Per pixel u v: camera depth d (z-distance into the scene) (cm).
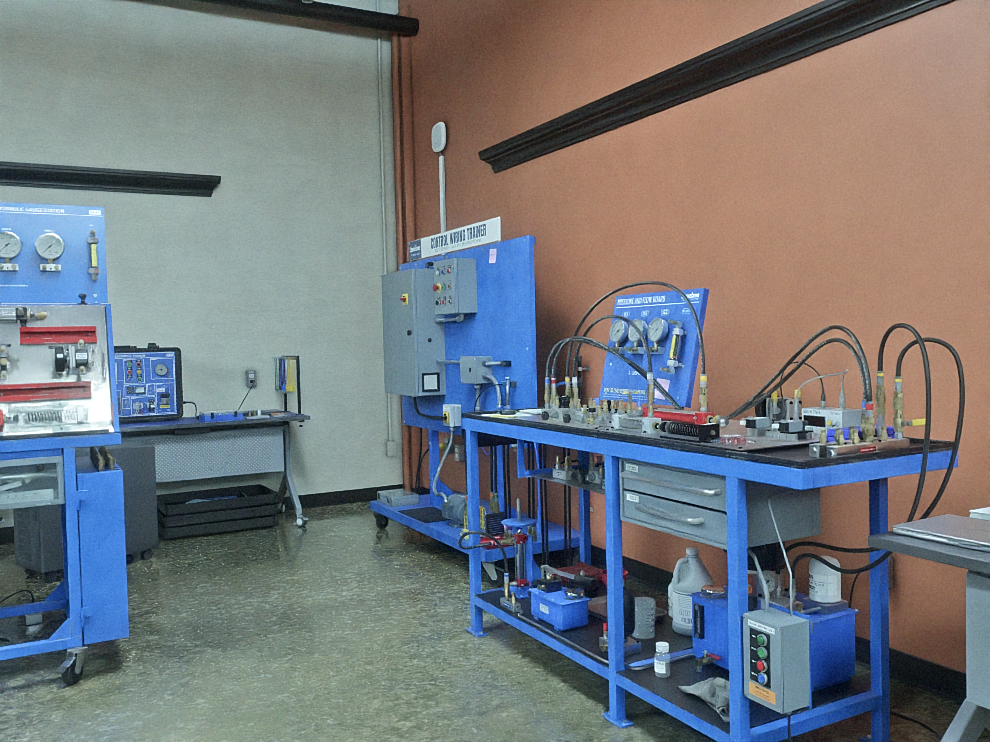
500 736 271.0
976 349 278.9
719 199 378.6
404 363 530.4
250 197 632.0
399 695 304.3
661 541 422.4
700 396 266.8
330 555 507.3
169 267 606.2
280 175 642.1
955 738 209.3
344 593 429.7
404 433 673.2
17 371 319.8
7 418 311.0
